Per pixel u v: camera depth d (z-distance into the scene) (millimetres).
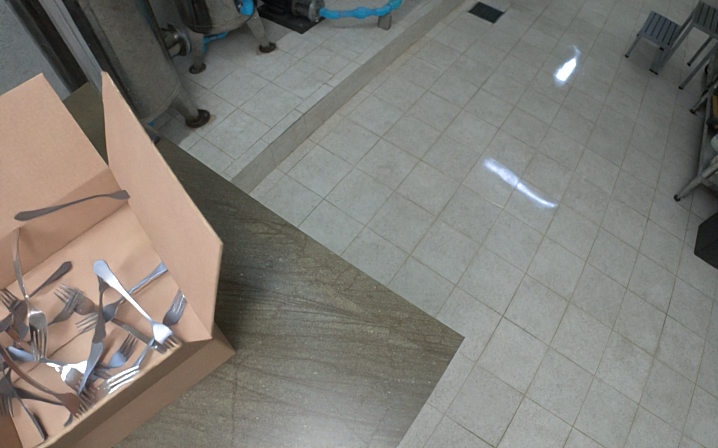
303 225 1509
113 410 302
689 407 1174
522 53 2122
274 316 489
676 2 2690
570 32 2284
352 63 1771
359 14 1786
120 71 1077
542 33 2249
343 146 1709
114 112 394
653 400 1191
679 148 1815
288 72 1729
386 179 1628
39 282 486
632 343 1298
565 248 1494
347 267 526
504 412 1183
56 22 393
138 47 1079
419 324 490
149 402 381
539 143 1768
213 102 1625
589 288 1408
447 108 1852
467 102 1881
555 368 1256
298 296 503
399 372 459
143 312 439
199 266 334
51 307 469
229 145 1505
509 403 1198
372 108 1832
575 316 1351
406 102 1861
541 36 2230
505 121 1828
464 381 1236
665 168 1736
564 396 1207
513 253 1476
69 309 456
